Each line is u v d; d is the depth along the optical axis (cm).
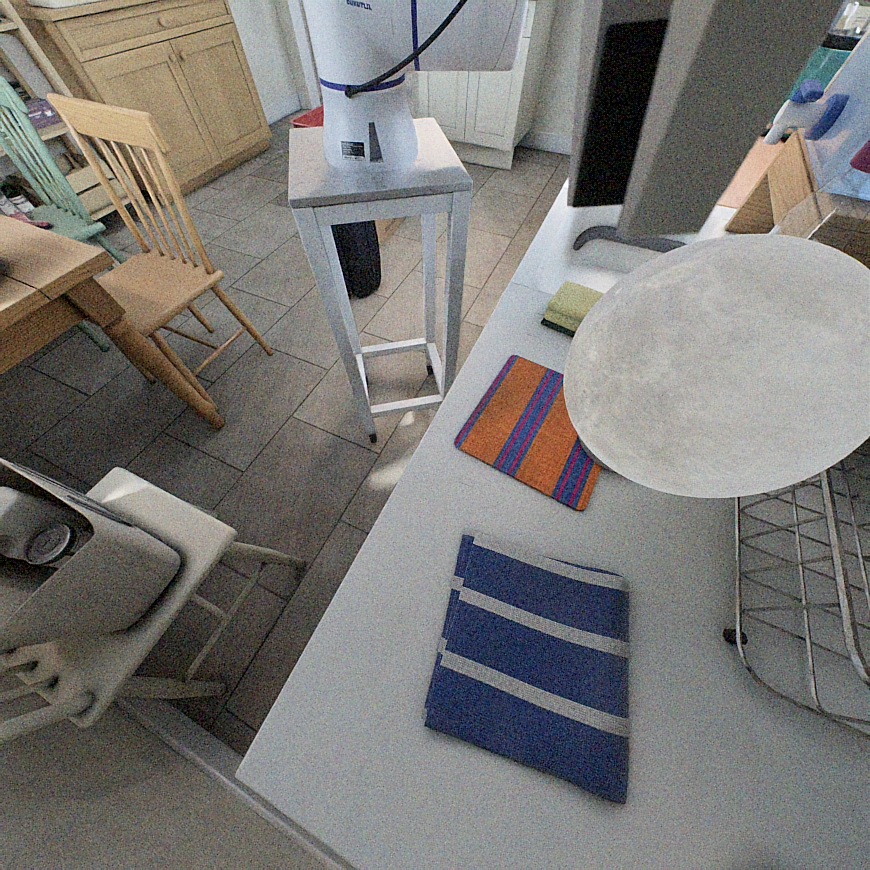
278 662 99.2
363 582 29.9
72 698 57.0
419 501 33.8
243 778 23.3
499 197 248.6
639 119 7.7
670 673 26.3
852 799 22.7
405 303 185.2
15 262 77.9
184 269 126.6
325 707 25.3
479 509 33.4
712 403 19.1
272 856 66.8
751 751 24.0
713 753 23.9
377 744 24.2
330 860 71.1
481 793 22.9
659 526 32.4
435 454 36.6
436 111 257.2
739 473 20.6
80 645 63.5
